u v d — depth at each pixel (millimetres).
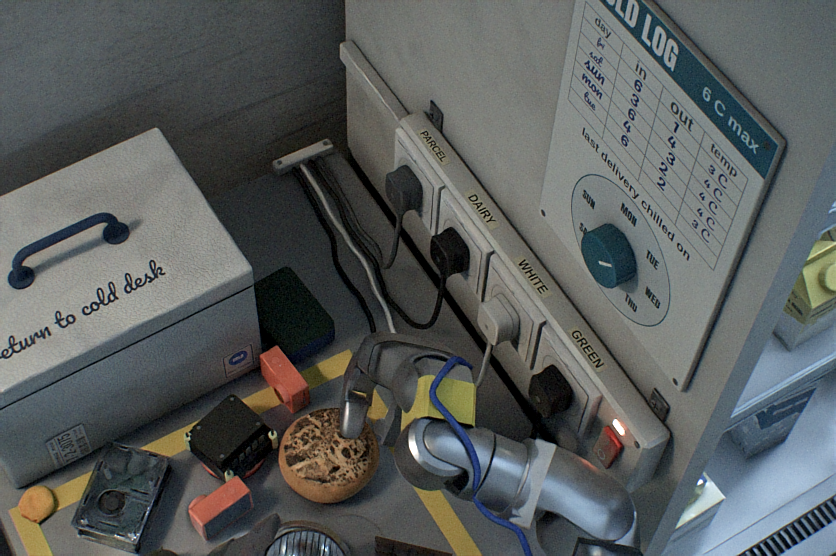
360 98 1456
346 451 1264
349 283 1430
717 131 838
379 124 1435
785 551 1685
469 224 1222
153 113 1421
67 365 1172
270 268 1446
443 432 1005
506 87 1111
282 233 1473
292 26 1433
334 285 1435
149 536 1262
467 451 1005
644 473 1140
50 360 1164
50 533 1260
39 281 1212
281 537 1180
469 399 1027
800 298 1426
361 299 1419
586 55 949
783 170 805
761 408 1474
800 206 804
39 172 1395
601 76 942
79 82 1326
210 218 1258
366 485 1300
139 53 1341
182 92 1420
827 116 743
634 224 991
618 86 927
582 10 927
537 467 1013
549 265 1186
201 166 1533
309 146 1526
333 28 1471
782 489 1745
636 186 964
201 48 1384
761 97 793
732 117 816
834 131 743
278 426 1335
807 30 727
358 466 1265
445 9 1155
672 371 1035
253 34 1410
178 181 1283
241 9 1371
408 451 1007
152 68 1368
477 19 1106
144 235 1245
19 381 1152
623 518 1021
